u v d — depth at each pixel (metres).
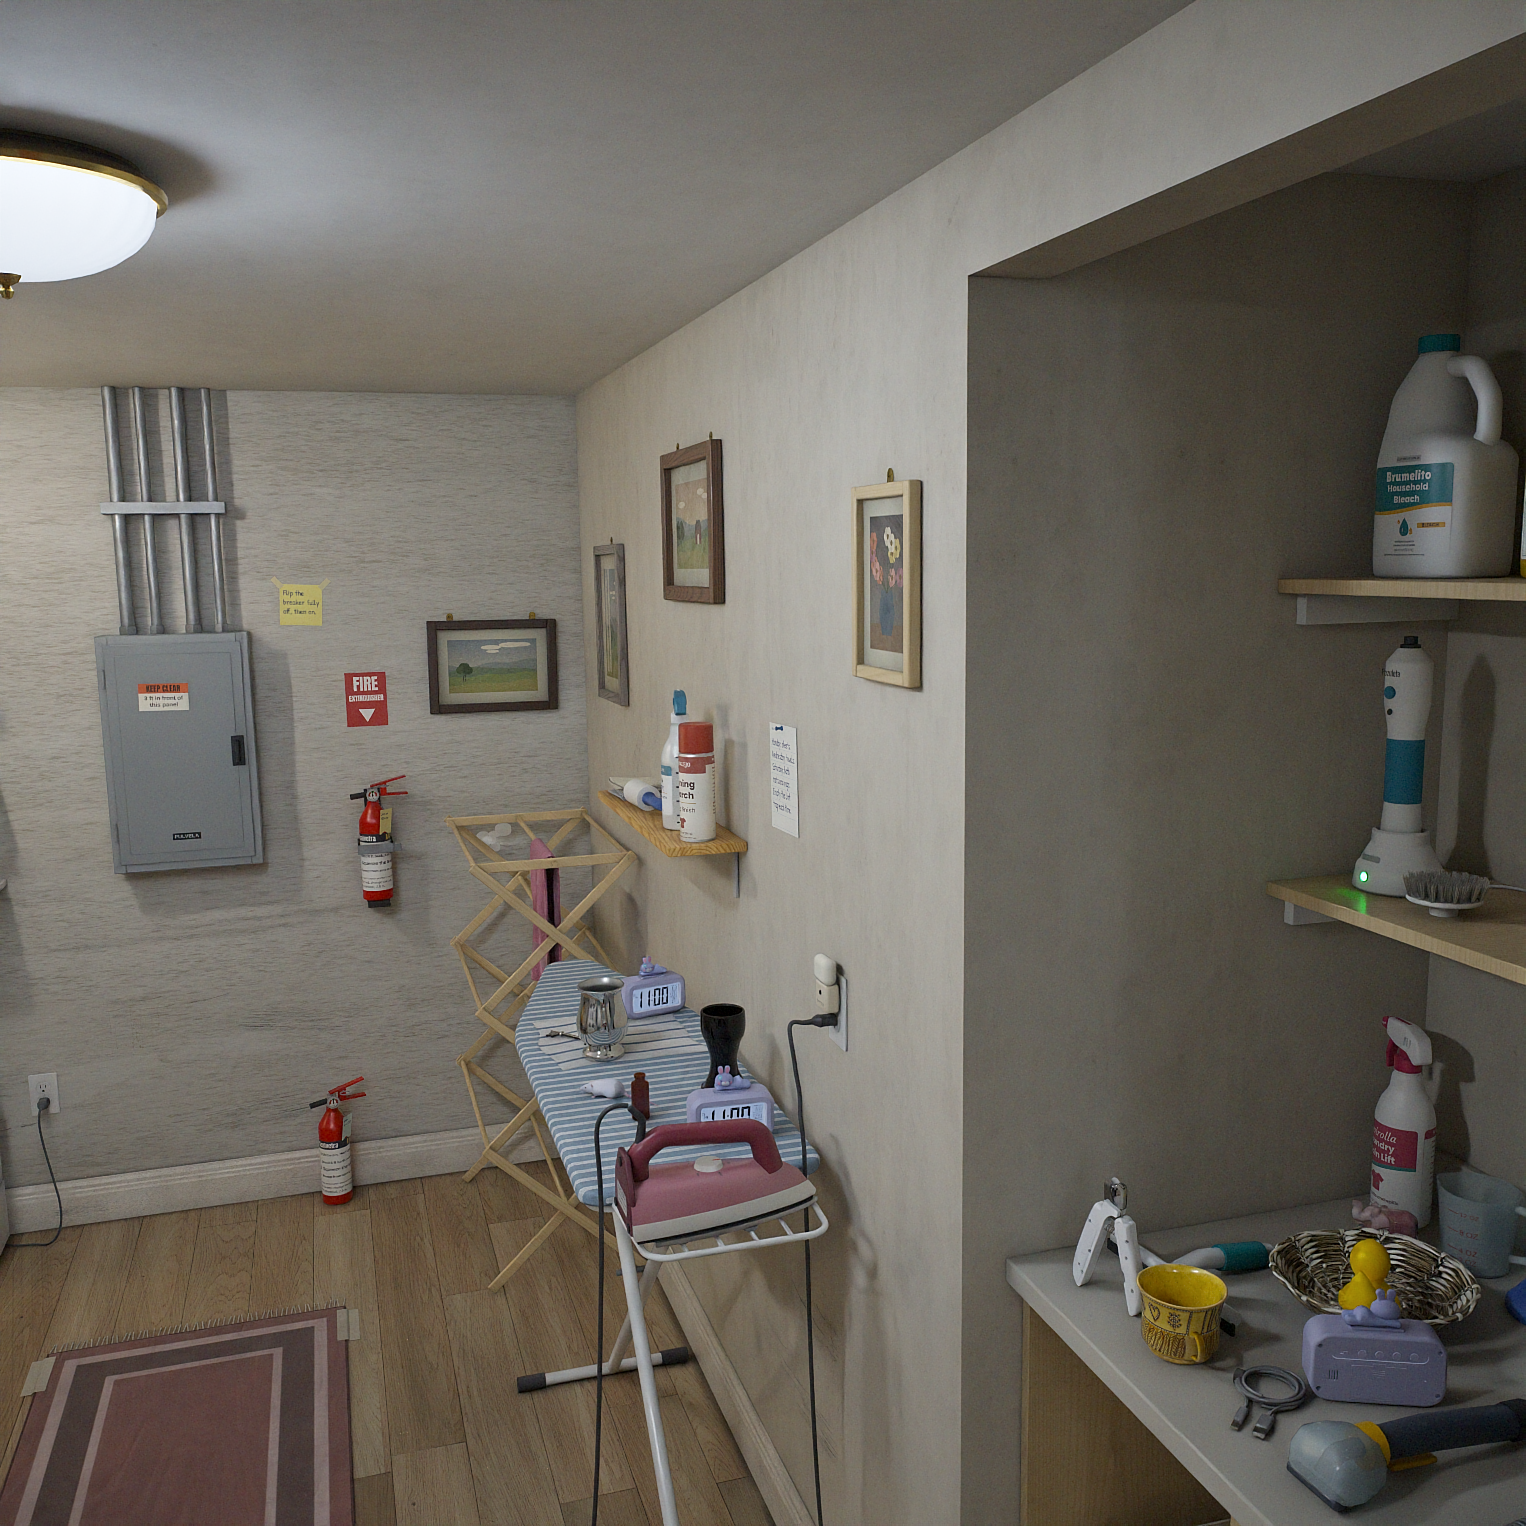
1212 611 1.754
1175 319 1.683
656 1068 2.550
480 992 4.125
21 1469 2.819
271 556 3.790
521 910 3.342
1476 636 1.819
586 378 3.588
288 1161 4.021
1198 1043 1.839
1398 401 1.684
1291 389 1.743
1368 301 1.758
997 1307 1.805
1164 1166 1.850
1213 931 1.821
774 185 1.735
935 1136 1.836
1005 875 1.721
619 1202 1.975
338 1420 2.962
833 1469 2.326
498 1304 3.423
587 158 1.604
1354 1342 1.467
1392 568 1.690
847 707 2.050
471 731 4.012
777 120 1.475
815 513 2.131
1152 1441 1.883
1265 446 1.744
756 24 1.206
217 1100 3.948
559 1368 3.148
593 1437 2.899
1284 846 1.835
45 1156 3.734
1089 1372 1.837
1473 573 1.621
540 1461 2.826
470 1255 3.665
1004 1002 1.745
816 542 2.134
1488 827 1.819
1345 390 1.766
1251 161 1.143
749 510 2.451
